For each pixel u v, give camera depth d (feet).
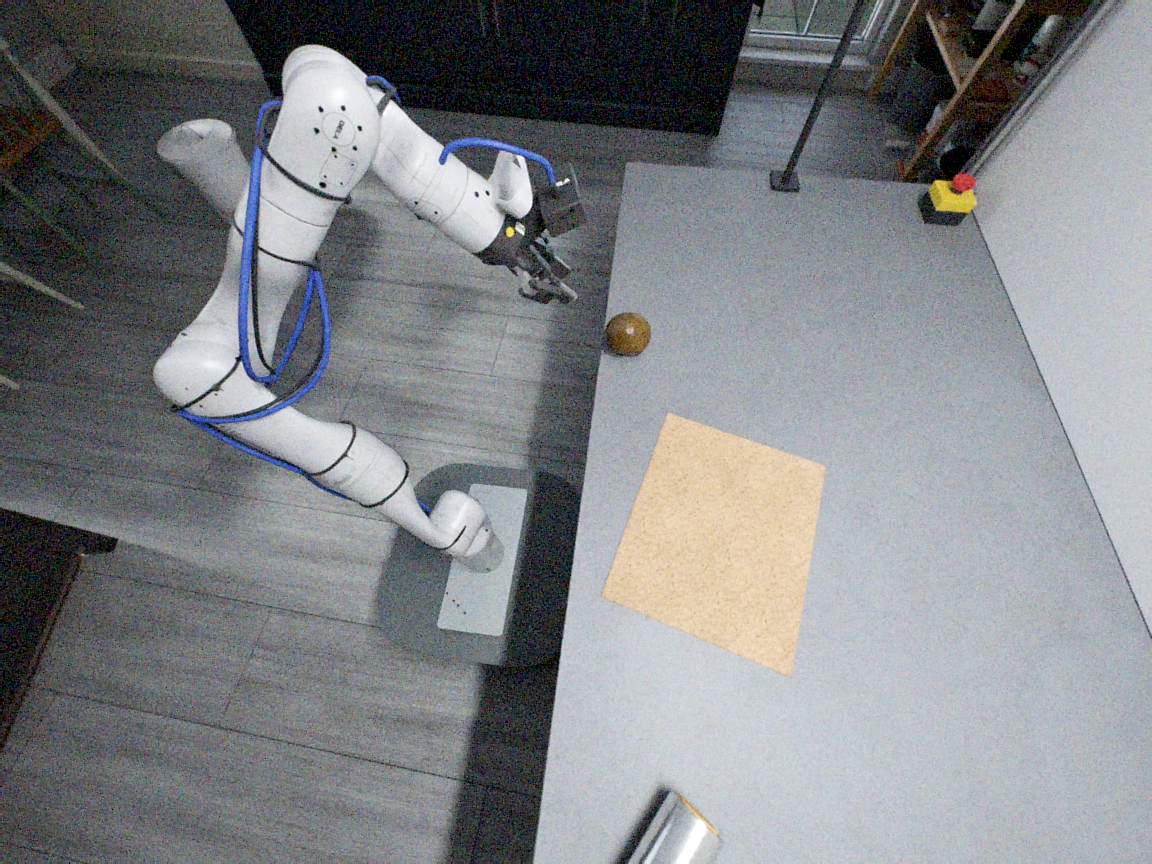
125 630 4.143
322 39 7.499
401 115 1.355
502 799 3.554
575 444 5.003
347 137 1.162
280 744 3.730
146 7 7.950
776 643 1.869
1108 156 2.274
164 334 5.767
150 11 7.996
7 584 3.605
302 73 1.083
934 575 2.000
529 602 3.311
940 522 2.111
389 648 4.060
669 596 1.957
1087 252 2.322
